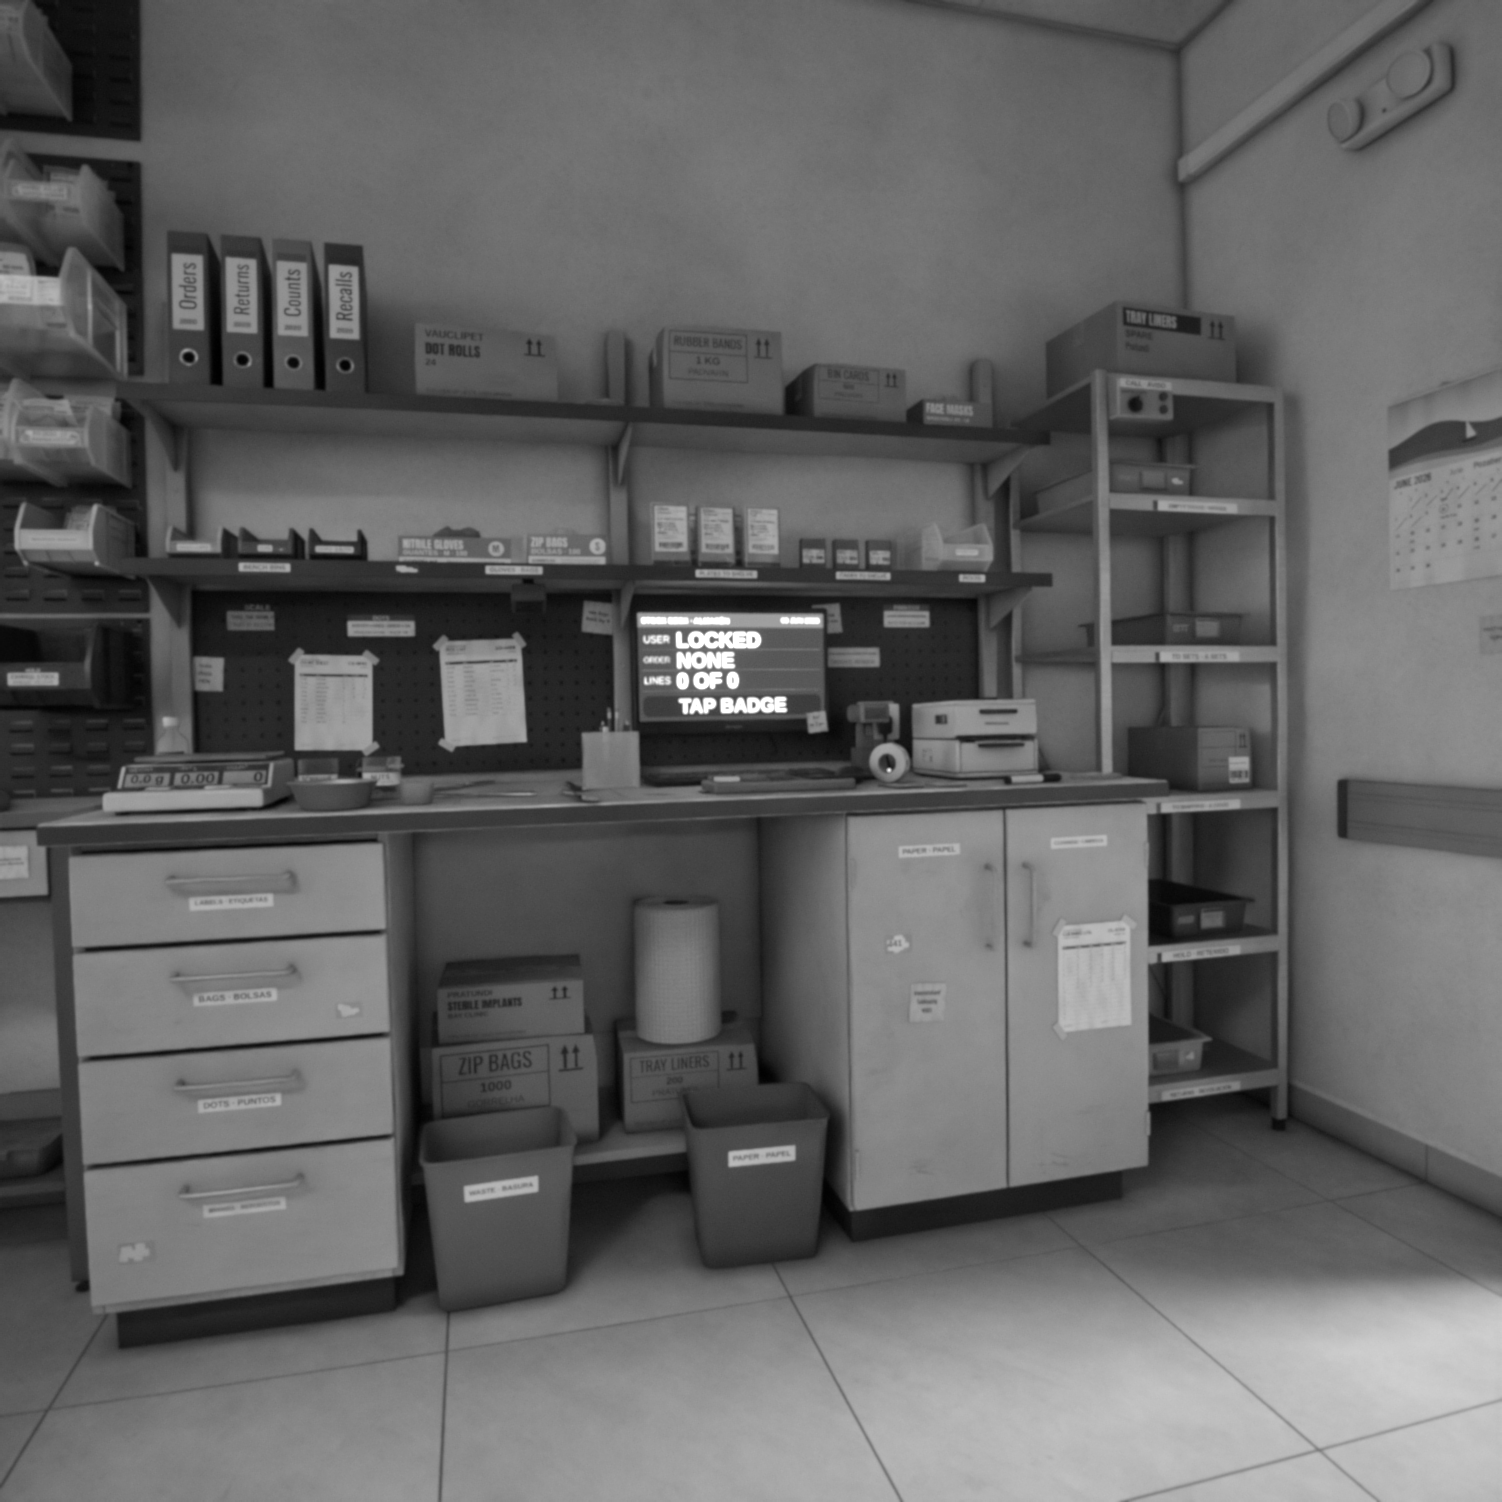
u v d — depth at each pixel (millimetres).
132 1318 1729
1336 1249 1979
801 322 2669
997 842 2048
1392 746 2324
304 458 2373
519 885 2463
